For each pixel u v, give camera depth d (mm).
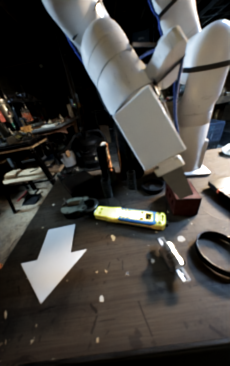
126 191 377
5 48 3015
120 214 279
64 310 174
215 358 123
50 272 218
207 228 238
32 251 259
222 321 143
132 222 262
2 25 2302
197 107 295
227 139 2498
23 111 1758
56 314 171
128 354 113
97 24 147
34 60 2984
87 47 158
